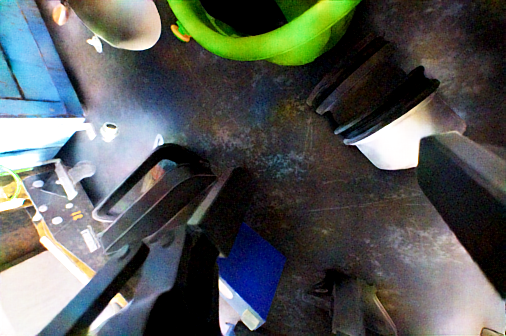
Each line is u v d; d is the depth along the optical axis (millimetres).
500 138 168
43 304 590
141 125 435
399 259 235
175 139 388
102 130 462
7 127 421
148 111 409
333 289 280
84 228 585
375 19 188
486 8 153
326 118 235
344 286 262
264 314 230
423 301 234
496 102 164
